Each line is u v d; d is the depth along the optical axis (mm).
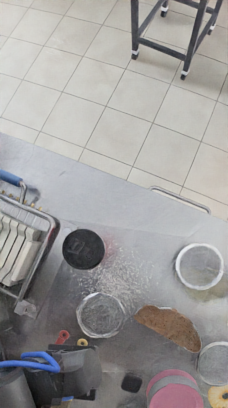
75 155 1641
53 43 1788
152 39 1738
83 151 1642
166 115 1641
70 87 1719
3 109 1731
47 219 668
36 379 338
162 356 629
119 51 1739
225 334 626
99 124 1662
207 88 1652
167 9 1719
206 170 1571
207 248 662
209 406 599
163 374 619
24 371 343
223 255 657
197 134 1609
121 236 682
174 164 1590
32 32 1820
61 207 705
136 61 1717
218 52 1689
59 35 1797
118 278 667
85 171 715
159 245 672
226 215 1522
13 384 300
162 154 1604
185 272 632
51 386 332
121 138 1638
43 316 664
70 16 1819
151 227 681
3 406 286
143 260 669
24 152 736
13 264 661
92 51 1753
